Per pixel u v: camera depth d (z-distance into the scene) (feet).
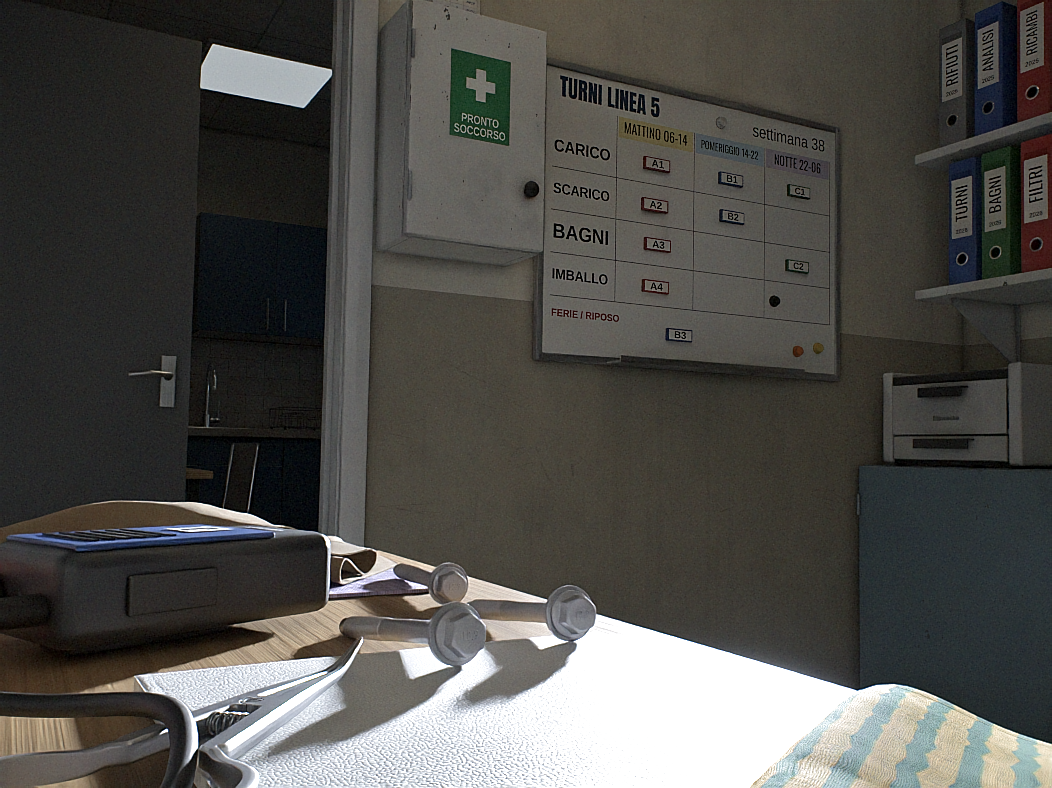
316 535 1.312
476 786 0.648
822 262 8.194
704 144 7.636
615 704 0.866
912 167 8.839
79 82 8.879
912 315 8.755
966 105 8.050
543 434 6.868
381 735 0.759
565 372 6.978
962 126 8.060
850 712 0.724
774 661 7.798
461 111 6.046
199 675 0.949
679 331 7.398
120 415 8.930
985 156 7.855
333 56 6.462
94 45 8.959
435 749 0.726
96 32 8.973
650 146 7.382
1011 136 7.701
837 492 8.215
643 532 7.243
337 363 6.218
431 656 1.053
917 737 0.692
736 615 7.633
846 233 8.402
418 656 1.052
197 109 9.403
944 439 7.445
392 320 6.359
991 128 7.815
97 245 8.894
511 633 1.276
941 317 8.940
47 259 8.680
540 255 6.857
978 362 8.921
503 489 6.696
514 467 6.745
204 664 1.065
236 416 17.380
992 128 7.807
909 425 7.840
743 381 7.775
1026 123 7.547
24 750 0.760
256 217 17.742
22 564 1.080
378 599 1.546
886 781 0.599
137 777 0.701
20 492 8.493
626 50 7.363
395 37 6.144
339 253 6.284
